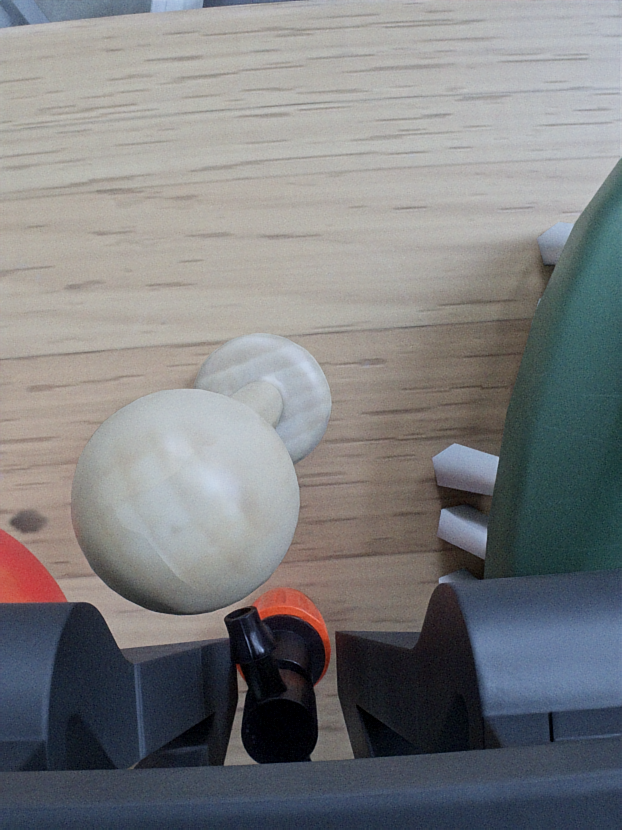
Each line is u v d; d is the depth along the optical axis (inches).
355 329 5.94
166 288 5.89
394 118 5.85
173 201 5.85
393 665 3.63
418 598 6.07
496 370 5.98
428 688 3.04
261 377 4.90
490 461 5.33
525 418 4.47
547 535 4.33
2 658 2.49
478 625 2.55
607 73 5.86
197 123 5.82
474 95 5.85
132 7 40.38
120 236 5.85
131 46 5.77
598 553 4.23
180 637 6.05
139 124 5.81
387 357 5.95
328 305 5.92
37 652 2.51
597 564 4.23
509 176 5.89
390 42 5.81
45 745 2.39
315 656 5.23
